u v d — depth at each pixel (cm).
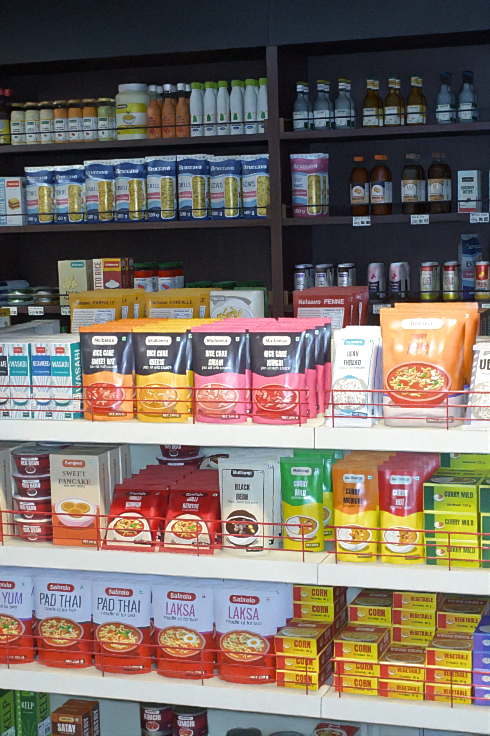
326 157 481.4
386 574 244.0
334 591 265.3
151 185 493.3
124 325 268.8
